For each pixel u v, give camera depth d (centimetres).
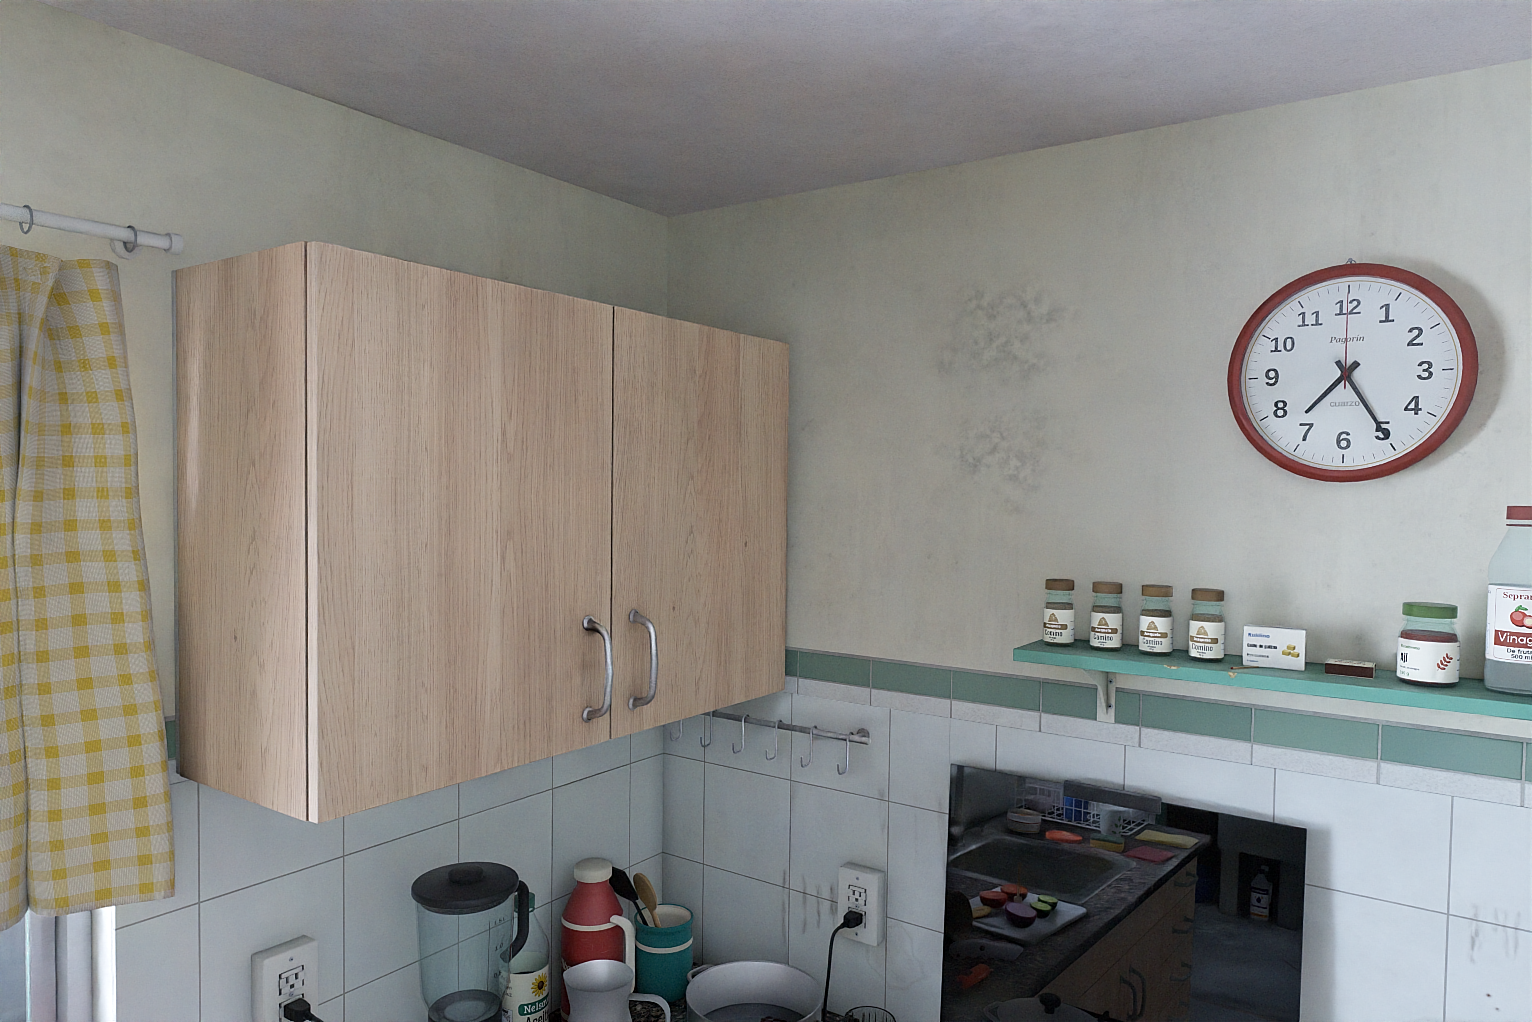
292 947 135.9
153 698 116.7
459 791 160.7
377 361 112.0
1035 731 157.4
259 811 134.1
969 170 162.2
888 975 173.3
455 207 157.3
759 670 174.4
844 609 177.4
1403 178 128.7
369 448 111.5
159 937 124.2
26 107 110.7
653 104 139.4
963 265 163.2
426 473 117.7
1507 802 123.7
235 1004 132.2
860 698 175.5
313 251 105.9
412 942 154.4
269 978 132.6
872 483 173.6
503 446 126.9
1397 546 129.9
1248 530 139.9
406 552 115.8
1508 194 122.6
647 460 149.1
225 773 118.3
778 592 178.5
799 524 182.4
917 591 169.2
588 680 140.5
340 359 108.3
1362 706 132.6
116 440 112.8
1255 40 117.2
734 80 130.7
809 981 167.5
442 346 118.9
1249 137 138.8
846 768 171.7
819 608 180.3
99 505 113.4
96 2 111.4
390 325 113.2
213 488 118.5
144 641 115.7
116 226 112.4
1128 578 149.4
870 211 172.7
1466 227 125.0
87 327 110.6
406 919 153.3
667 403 152.4
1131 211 148.0
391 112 143.7
